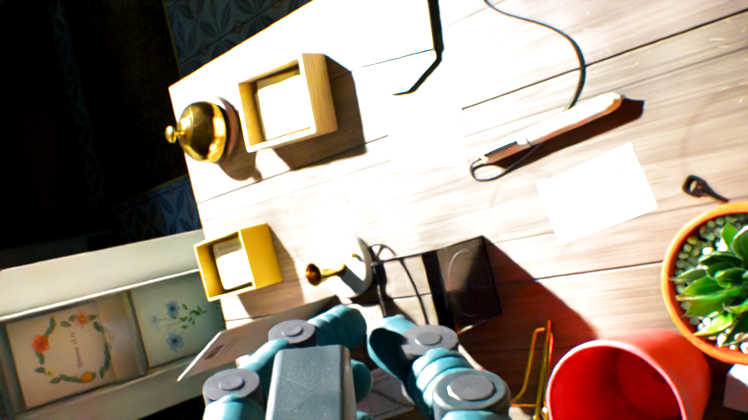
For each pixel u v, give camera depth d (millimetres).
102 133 2988
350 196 785
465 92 659
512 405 659
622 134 564
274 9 2135
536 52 603
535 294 647
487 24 630
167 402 1120
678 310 479
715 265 438
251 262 864
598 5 558
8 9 3112
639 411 586
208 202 973
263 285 871
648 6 532
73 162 3220
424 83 689
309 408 119
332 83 773
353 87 753
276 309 912
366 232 779
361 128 756
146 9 2599
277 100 813
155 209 2808
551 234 625
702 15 506
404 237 742
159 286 1116
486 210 667
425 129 698
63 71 3141
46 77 3222
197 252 937
